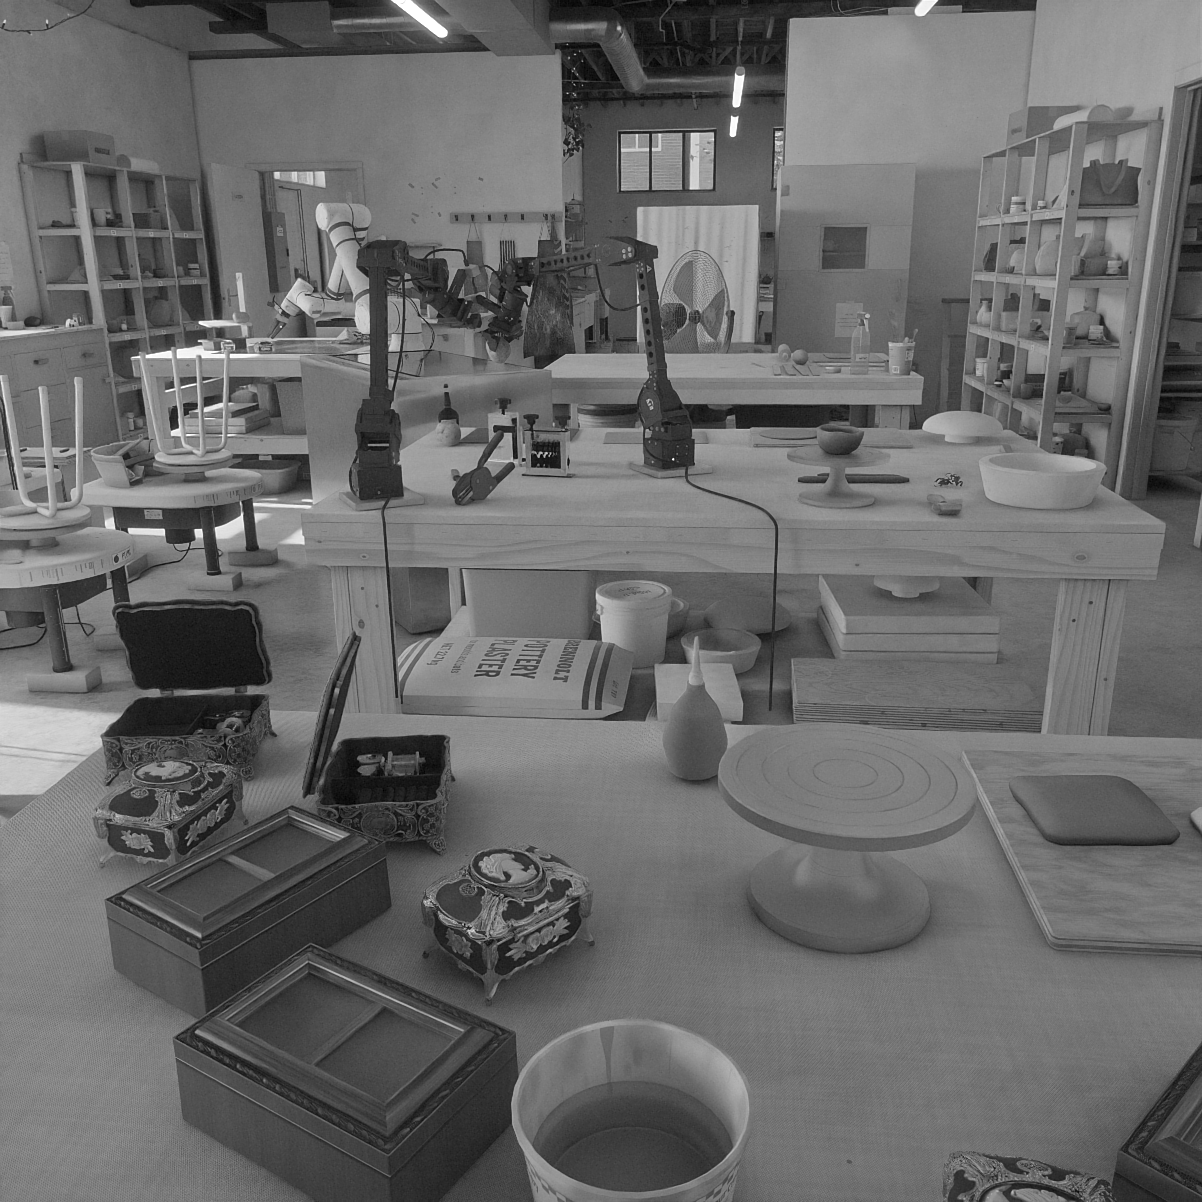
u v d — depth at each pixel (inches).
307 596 176.71
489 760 41.29
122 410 343.88
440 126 380.27
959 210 329.84
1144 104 230.48
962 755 40.52
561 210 384.76
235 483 181.60
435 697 102.72
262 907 28.23
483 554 92.14
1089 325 251.92
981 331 297.00
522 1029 26.91
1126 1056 25.80
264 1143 22.54
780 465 110.89
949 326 327.77
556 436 106.35
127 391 314.47
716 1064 21.72
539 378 157.29
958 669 108.84
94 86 324.89
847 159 328.61
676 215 296.26
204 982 26.73
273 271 449.56
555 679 103.52
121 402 343.20
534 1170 19.61
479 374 153.27
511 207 386.10
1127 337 233.10
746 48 496.29
